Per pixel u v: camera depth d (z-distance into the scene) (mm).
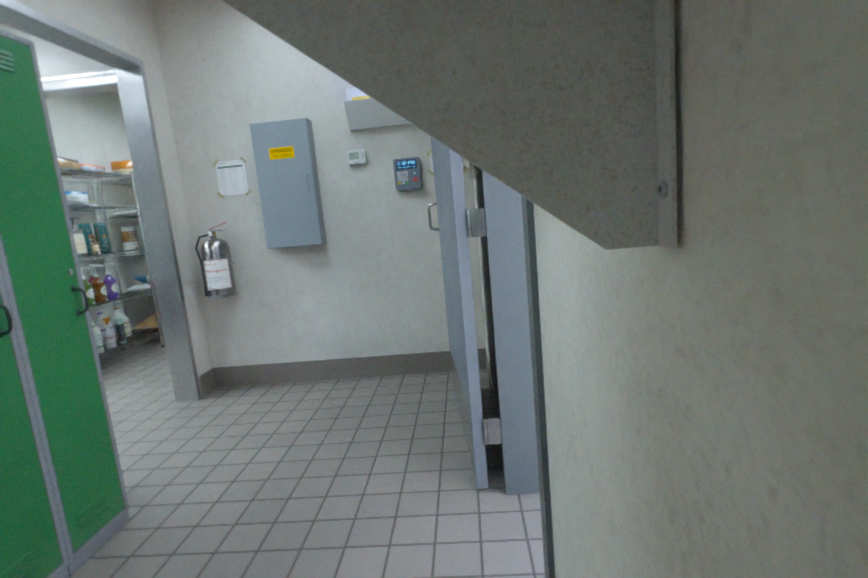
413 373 3385
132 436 2761
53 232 1672
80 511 1688
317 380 3435
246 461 2339
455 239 1787
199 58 3137
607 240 220
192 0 3082
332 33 213
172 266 3108
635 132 212
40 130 1653
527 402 1811
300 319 3379
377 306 3331
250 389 3379
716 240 178
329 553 1637
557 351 533
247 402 3132
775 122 140
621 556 341
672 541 245
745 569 177
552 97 212
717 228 177
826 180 123
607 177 216
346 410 2850
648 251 245
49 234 1655
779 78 137
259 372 3451
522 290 1745
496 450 2223
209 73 3148
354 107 3031
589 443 413
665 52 196
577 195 218
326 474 2150
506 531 1665
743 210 160
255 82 3140
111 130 5127
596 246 341
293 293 3352
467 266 1777
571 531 537
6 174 1515
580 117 212
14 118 1559
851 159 114
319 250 3293
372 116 3064
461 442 2330
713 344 187
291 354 3424
